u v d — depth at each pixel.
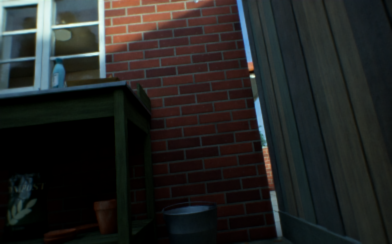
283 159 1.301
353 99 0.689
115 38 1.752
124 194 0.966
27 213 1.203
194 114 1.616
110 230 1.096
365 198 0.672
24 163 1.548
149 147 1.509
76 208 1.483
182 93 1.651
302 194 1.101
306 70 0.937
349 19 0.656
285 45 1.127
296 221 1.201
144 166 1.482
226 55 1.715
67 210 1.480
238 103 1.631
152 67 1.697
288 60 1.112
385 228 0.618
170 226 1.142
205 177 1.520
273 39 1.250
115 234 1.064
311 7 0.844
